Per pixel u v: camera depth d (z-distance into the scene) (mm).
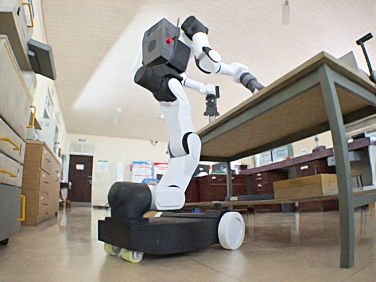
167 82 1321
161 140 9976
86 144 8819
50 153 2311
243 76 1359
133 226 881
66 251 989
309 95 1030
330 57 729
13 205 906
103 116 7051
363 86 893
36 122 2899
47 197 2201
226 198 1644
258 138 1795
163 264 884
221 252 1086
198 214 1271
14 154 921
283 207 3552
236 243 1146
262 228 1903
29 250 889
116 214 971
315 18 2978
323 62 750
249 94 5756
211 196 4051
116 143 9246
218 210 1210
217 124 1458
